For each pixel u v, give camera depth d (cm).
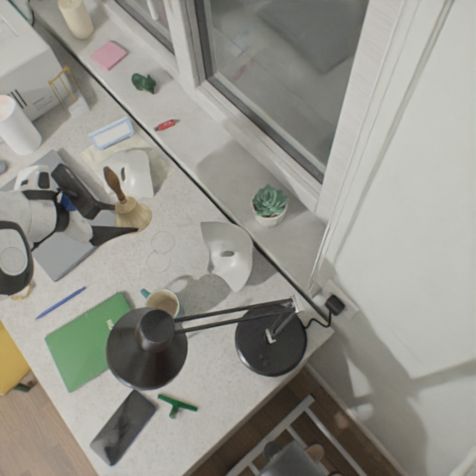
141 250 118.9
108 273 116.8
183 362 74.1
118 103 146.3
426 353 77.7
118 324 73.4
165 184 126.5
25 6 167.2
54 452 168.5
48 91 133.1
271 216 102.9
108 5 133.5
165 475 97.5
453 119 40.1
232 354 106.9
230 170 114.3
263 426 168.0
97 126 135.9
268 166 107.2
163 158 130.0
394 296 73.3
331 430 166.1
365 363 111.2
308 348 106.4
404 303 72.0
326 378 163.2
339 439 164.8
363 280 79.3
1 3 130.8
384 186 55.5
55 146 133.8
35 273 118.0
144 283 115.2
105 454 99.0
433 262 57.6
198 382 104.8
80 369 106.4
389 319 81.2
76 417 103.3
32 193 74.4
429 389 87.6
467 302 57.3
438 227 52.0
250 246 107.5
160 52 125.0
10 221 70.1
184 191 125.2
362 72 60.7
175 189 125.7
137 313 73.6
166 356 69.7
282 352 104.4
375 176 55.6
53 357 107.8
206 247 113.5
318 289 100.8
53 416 173.6
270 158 103.6
